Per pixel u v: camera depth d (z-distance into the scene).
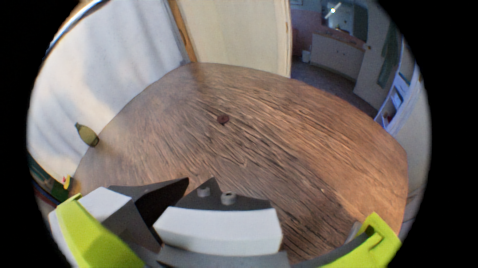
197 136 0.247
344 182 0.130
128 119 0.387
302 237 0.108
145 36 0.383
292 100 0.256
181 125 0.279
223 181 0.182
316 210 0.124
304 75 1.724
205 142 0.234
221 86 0.349
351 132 0.173
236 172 0.186
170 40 0.498
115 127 0.389
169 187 0.072
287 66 0.689
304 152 0.180
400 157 0.082
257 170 0.181
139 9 0.253
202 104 0.311
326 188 0.136
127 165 0.242
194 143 0.238
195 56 0.744
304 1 1.079
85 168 0.294
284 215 0.133
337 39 1.101
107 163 0.268
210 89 0.351
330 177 0.143
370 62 0.677
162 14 0.358
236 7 0.501
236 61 0.921
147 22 0.344
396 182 0.068
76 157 0.331
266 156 0.191
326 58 1.575
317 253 0.085
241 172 0.185
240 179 0.178
